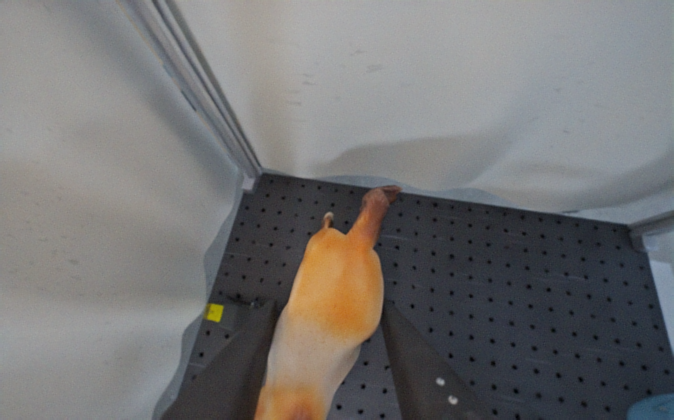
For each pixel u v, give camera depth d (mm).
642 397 328
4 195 160
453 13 200
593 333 354
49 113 169
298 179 444
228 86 295
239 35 232
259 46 235
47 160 177
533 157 334
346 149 374
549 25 188
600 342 350
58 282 184
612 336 352
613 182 326
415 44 225
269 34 222
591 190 348
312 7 199
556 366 341
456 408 93
